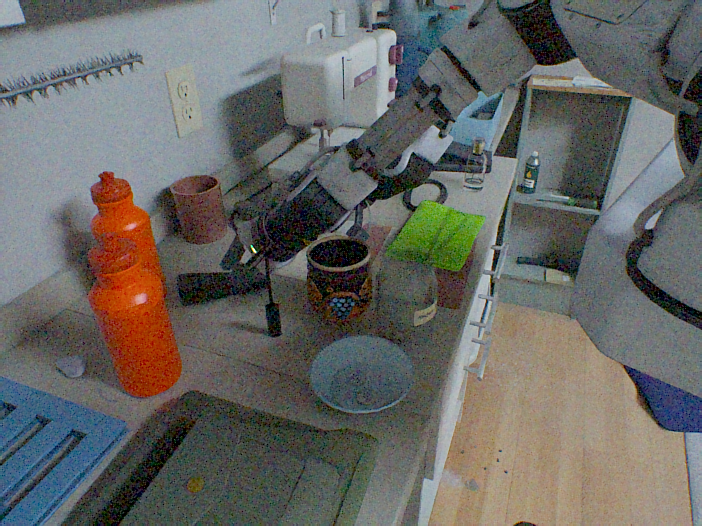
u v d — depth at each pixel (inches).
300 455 18.26
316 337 26.03
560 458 61.08
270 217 23.84
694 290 10.92
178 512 16.02
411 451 20.24
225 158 40.74
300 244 24.13
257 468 17.53
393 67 42.59
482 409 67.49
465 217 35.73
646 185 17.04
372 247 33.25
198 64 35.64
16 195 25.07
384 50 39.90
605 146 73.42
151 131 32.68
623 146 66.89
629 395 69.23
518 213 83.59
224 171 39.75
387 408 20.65
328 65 32.56
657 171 18.02
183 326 26.88
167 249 33.51
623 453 61.57
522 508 55.84
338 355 23.88
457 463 60.67
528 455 61.48
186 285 27.99
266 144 44.86
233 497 16.65
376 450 19.20
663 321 12.95
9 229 25.07
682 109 10.48
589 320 15.05
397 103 21.31
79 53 26.82
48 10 24.80
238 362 24.57
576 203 73.44
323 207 22.46
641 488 57.68
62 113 26.56
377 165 22.01
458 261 31.01
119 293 20.08
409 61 58.40
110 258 19.44
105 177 24.65
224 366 24.35
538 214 82.40
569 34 15.62
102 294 20.11
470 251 32.69
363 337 24.26
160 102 32.93
